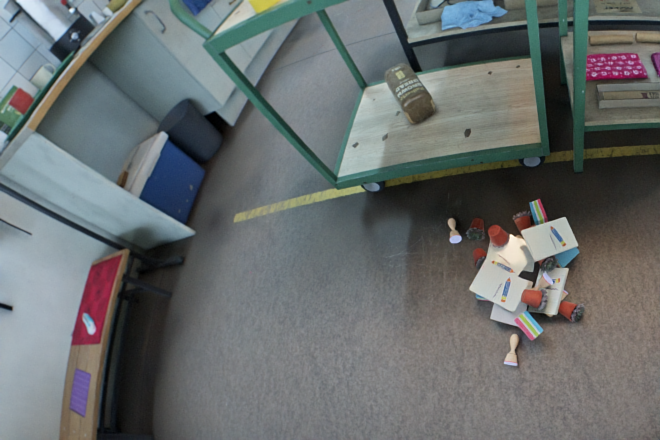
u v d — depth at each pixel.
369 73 1.419
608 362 0.974
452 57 1.456
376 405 0.883
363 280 1.023
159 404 0.758
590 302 1.037
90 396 0.473
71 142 0.512
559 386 0.943
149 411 0.736
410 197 1.146
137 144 0.899
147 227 0.868
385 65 1.441
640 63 1.063
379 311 0.989
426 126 1.065
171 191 0.964
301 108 1.331
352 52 1.501
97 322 0.570
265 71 1.481
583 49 0.720
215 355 0.872
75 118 0.509
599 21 1.202
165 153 0.905
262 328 0.931
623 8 1.214
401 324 0.979
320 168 0.887
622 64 1.056
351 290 1.008
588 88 1.027
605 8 1.207
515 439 0.881
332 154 1.217
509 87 1.145
